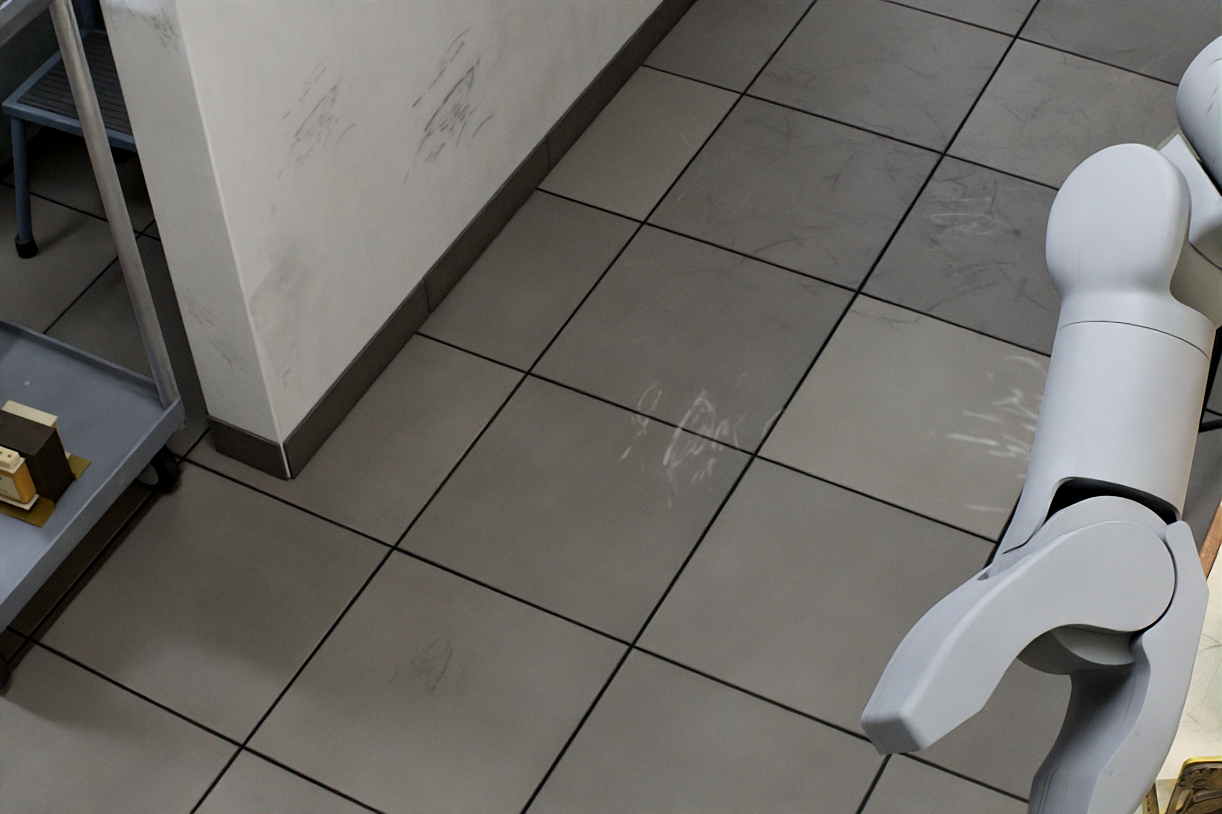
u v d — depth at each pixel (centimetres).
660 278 274.3
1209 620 118.9
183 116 209.9
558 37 280.1
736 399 257.5
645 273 275.2
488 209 276.9
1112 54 305.8
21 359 248.5
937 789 214.5
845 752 218.7
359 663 231.0
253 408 244.3
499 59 266.0
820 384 258.6
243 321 231.8
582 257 278.2
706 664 228.3
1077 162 287.5
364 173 243.6
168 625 236.2
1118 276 74.6
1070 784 72.1
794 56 308.5
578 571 239.0
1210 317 77.4
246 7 208.5
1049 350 260.6
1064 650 71.5
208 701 228.0
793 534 241.2
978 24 312.7
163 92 208.7
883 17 315.0
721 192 286.4
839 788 215.4
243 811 217.2
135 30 203.7
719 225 281.4
